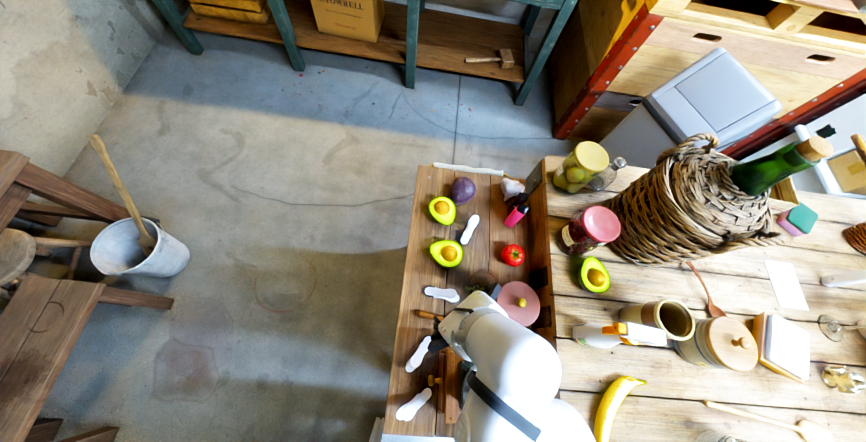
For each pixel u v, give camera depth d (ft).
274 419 4.047
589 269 2.284
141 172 5.158
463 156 6.107
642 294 2.376
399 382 2.167
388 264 5.056
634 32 4.308
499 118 6.623
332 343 4.489
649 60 4.695
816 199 3.003
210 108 5.824
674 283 2.448
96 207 3.851
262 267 4.791
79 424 3.786
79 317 3.130
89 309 3.207
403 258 5.128
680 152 2.023
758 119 3.699
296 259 4.904
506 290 2.210
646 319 2.004
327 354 4.425
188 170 5.276
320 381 4.281
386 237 5.237
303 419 4.085
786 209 2.617
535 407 0.944
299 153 5.676
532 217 2.923
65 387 3.911
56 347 3.007
